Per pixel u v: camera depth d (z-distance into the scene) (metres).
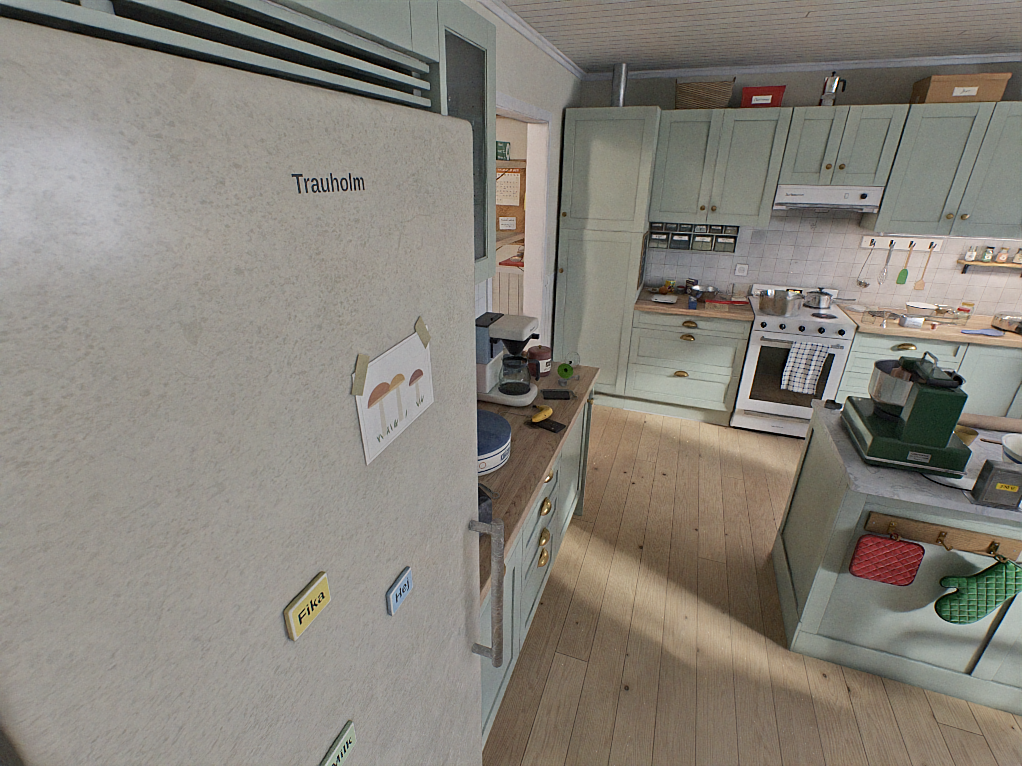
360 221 0.444
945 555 1.662
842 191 3.130
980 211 2.946
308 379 0.411
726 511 2.823
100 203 0.249
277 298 0.367
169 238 0.284
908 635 1.814
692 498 2.932
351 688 0.550
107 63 0.243
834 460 1.833
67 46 0.228
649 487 3.029
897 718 1.760
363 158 0.435
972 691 1.798
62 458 0.250
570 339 3.889
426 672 0.751
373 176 0.452
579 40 2.723
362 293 0.463
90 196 0.244
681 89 3.243
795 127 3.091
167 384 0.296
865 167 3.053
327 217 0.404
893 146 2.965
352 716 0.561
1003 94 2.961
